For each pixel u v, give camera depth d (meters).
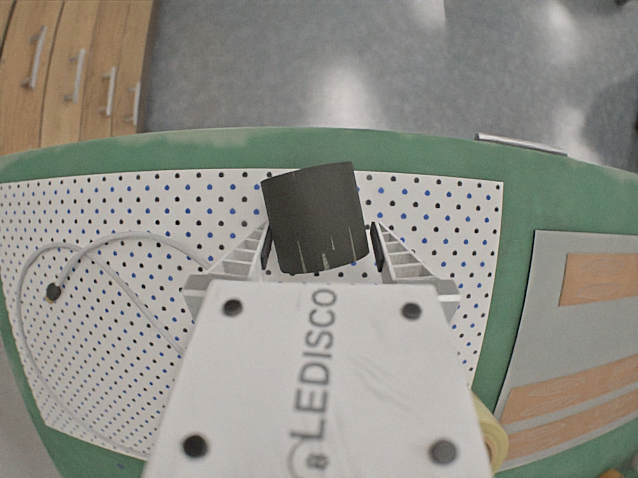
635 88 0.865
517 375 0.198
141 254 0.187
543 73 0.887
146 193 0.181
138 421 0.209
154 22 0.862
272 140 0.177
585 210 0.180
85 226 0.184
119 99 0.729
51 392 0.205
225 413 0.055
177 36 0.891
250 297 0.084
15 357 0.207
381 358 0.067
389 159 0.178
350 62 0.907
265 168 0.179
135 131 0.844
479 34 0.875
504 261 0.186
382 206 0.181
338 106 0.930
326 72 0.913
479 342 0.194
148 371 0.200
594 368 0.198
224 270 0.128
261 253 0.133
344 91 0.922
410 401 0.057
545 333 0.193
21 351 0.203
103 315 0.194
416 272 0.124
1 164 0.178
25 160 0.178
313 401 0.058
